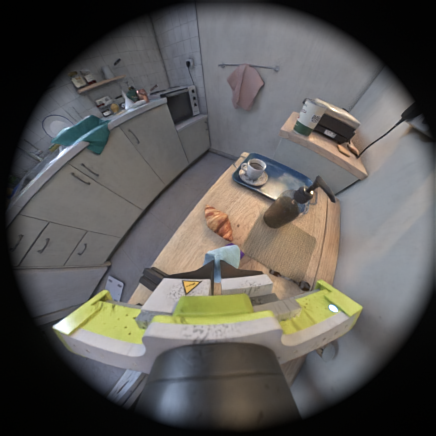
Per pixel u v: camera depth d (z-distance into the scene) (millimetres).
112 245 786
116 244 828
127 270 823
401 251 95
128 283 771
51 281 323
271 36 275
